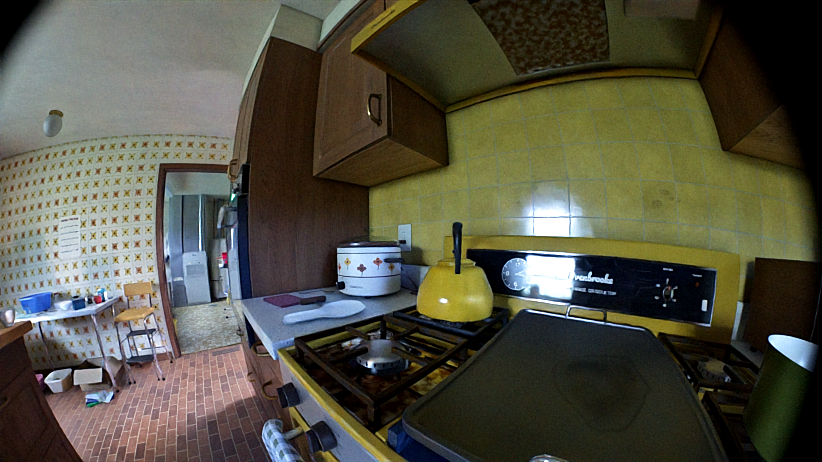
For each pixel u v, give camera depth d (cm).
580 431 12.4
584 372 20.9
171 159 146.4
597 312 38.4
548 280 47.8
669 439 5.8
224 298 451.7
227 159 188.6
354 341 45.3
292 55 65.3
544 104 43.2
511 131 53.3
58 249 67.8
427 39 35.4
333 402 24.2
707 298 15.0
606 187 36.9
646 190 28.3
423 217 84.0
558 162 45.4
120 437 56.8
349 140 63.8
